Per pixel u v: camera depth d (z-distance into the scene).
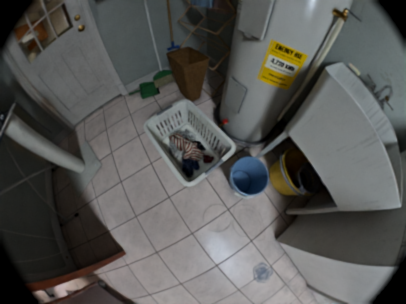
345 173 0.296
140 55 1.061
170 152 1.010
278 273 0.623
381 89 0.203
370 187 0.192
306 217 0.687
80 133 1.084
